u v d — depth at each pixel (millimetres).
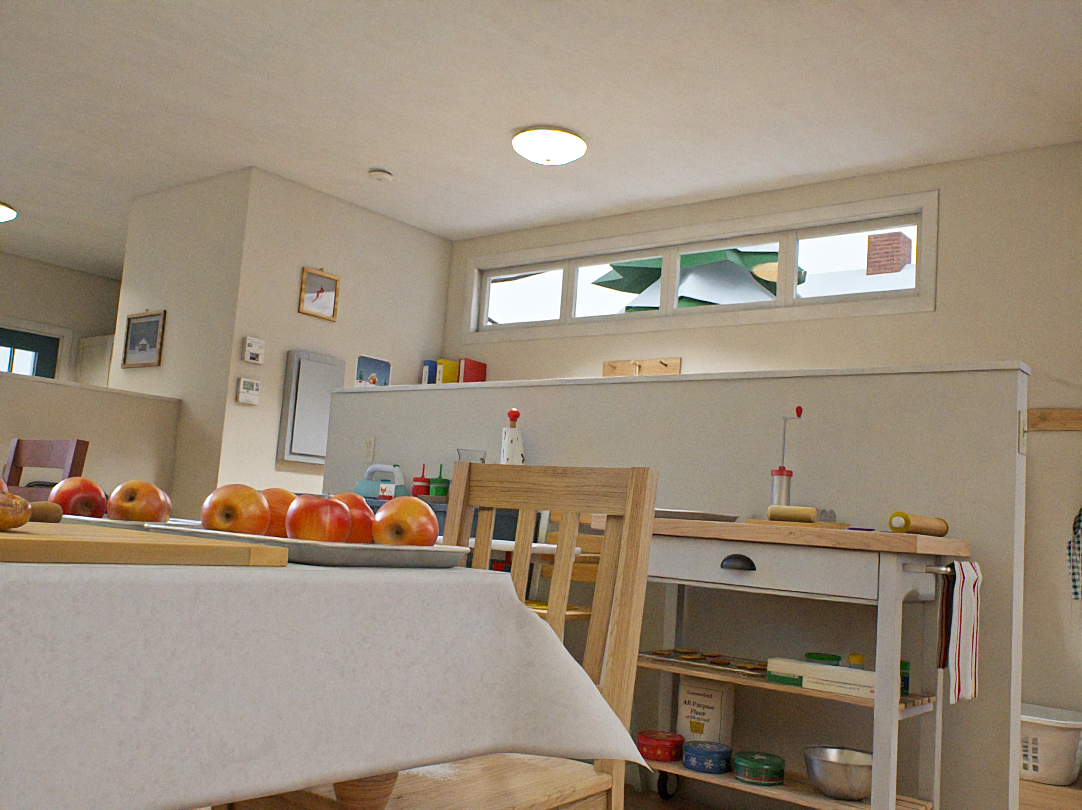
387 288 6181
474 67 4057
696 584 2787
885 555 2469
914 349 4647
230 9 3728
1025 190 4437
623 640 1564
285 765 927
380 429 4305
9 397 4861
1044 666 4141
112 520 1239
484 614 1144
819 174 4947
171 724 839
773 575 2642
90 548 818
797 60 3796
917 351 4638
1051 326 4297
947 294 4587
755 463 3198
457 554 1167
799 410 2981
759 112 4282
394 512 1150
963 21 3430
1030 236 4398
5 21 3958
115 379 6035
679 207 5558
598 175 5192
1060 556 4158
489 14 3623
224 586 881
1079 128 4204
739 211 5319
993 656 2692
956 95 3987
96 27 3952
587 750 1128
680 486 3356
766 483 3166
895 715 2425
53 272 8190
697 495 3312
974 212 4561
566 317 6041
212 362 5424
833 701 2942
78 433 5120
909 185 4766
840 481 3018
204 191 5701
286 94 4462
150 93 4563
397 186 5604
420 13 3653
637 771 3228
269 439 5499
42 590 760
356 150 5091
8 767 739
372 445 4315
